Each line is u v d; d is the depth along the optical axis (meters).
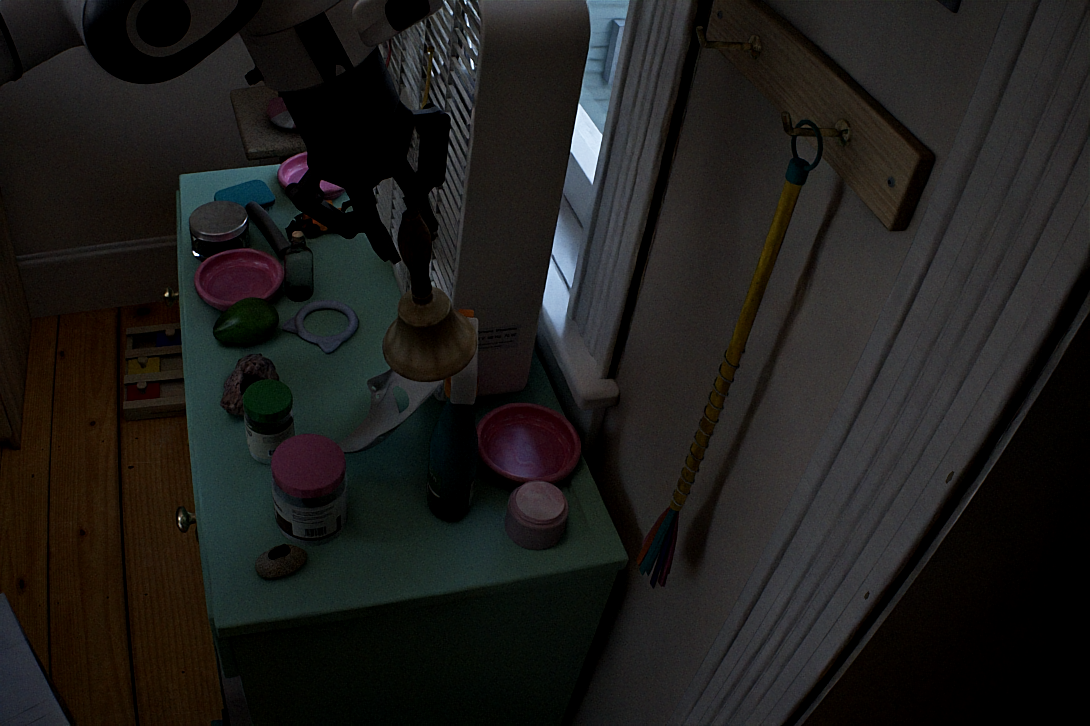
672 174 0.898
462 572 1.009
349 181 0.679
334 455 0.975
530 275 1.029
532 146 0.911
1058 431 0.537
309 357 1.209
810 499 0.707
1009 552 0.655
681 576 0.987
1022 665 1.058
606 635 1.221
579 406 1.079
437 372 0.811
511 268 1.014
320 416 1.140
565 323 1.147
